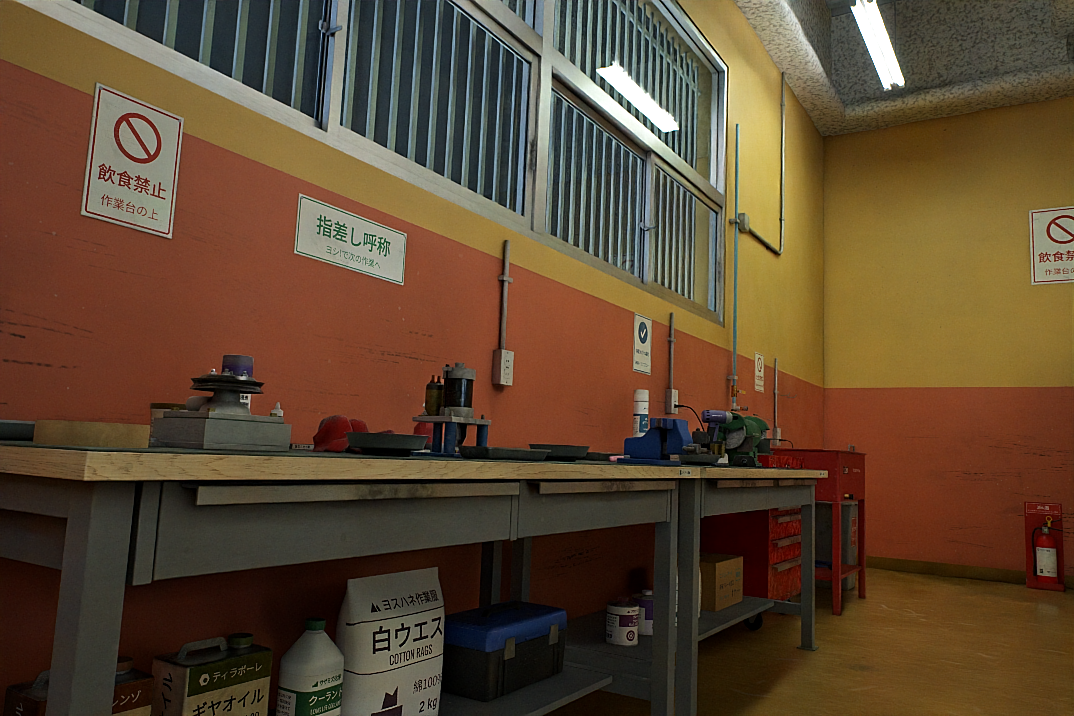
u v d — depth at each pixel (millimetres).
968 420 6383
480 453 1544
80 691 881
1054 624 4469
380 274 2327
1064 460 6010
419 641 1808
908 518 6523
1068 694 3039
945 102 6501
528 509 1654
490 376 2778
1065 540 5943
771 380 5661
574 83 3376
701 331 4526
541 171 3127
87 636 889
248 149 1953
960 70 6528
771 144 5845
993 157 6532
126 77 1695
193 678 1340
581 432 3313
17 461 920
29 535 1071
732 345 4974
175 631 1750
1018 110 6478
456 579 2586
